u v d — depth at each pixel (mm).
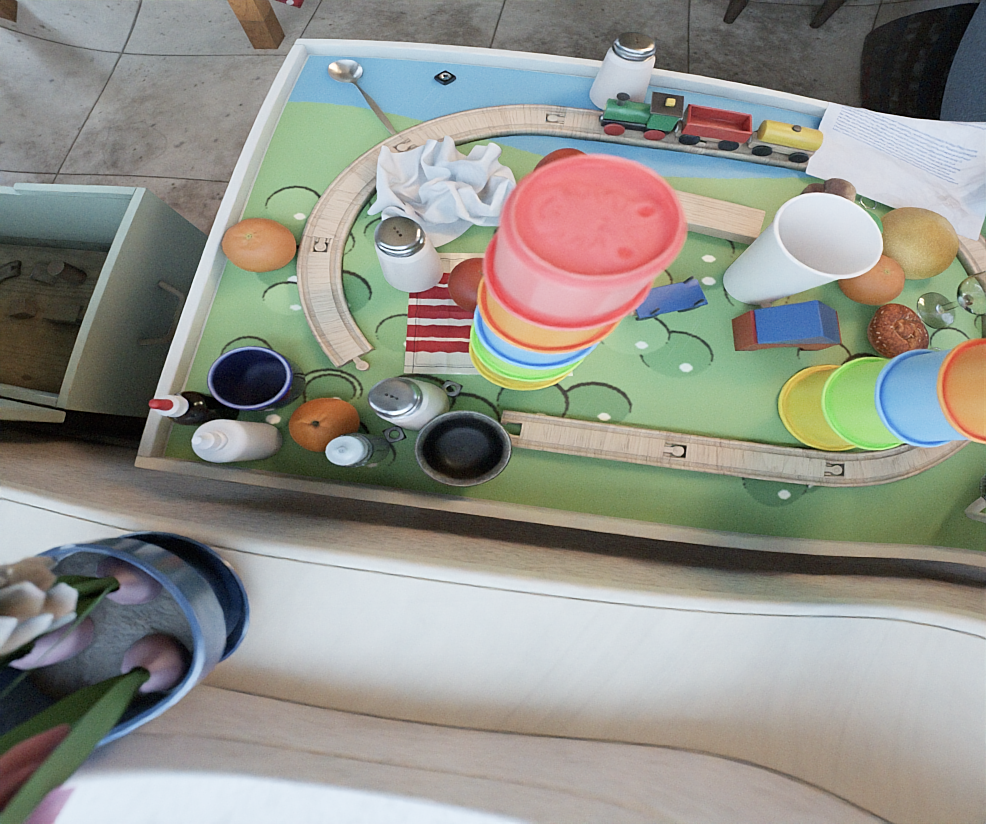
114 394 833
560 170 226
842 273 467
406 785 262
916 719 331
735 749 326
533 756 300
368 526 519
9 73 1310
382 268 531
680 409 543
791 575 514
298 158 602
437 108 615
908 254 529
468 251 579
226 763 264
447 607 348
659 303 538
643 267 212
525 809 259
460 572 353
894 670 336
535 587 351
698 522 520
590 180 225
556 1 1347
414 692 336
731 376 549
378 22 1331
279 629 345
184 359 542
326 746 284
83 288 1127
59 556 282
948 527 515
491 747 306
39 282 1132
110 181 1238
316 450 505
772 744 327
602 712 332
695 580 454
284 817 255
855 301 548
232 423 454
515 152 602
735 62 1303
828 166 586
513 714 333
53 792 193
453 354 555
